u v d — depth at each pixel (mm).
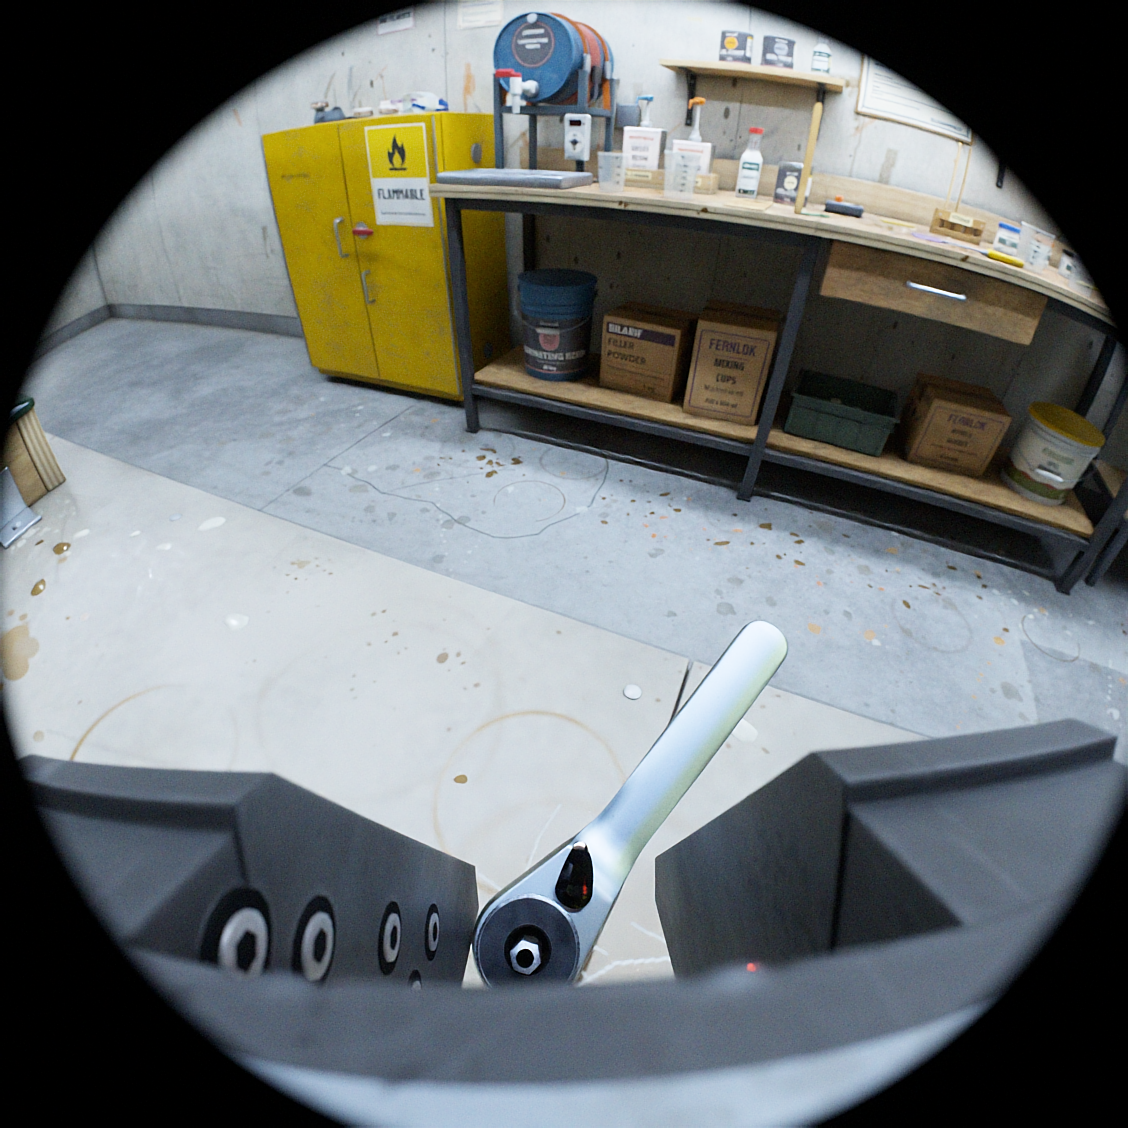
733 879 56
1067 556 1705
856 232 1193
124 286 3349
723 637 1373
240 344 2954
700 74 1550
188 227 2785
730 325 1620
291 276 2159
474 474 1915
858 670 1304
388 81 1900
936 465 1668
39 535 291
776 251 1838
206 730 202
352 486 1832
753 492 1894
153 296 3296
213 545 288
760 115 1571
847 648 1358
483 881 168
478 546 1612
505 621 254
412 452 2017
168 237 2892
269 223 2577
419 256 1883
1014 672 1306
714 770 201
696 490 1889
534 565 1556
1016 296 1135
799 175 1411
